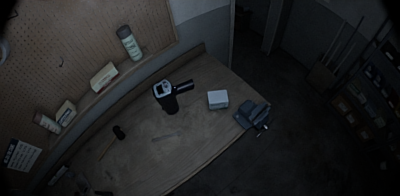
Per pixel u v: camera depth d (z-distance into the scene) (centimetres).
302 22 153.5
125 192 68.0
